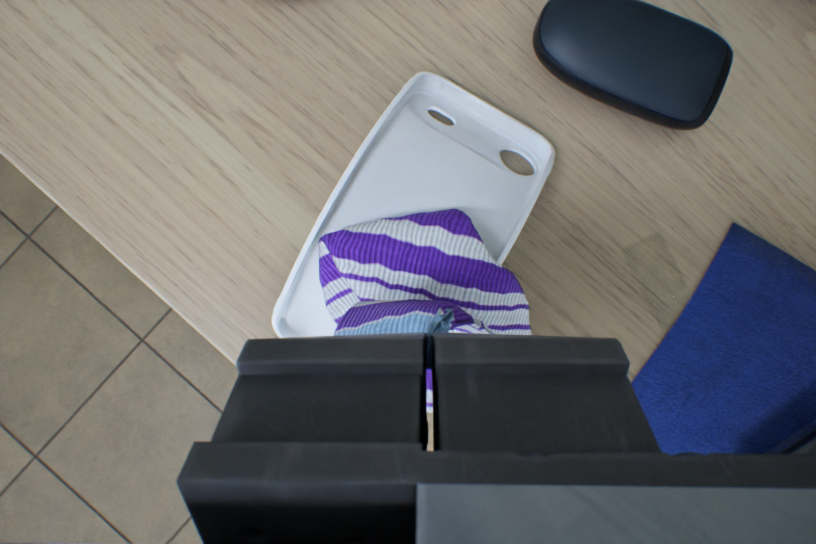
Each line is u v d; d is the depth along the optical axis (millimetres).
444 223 219
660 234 271
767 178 272
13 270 1118
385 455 55
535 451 54
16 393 1112
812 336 269
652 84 247
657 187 271
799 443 235
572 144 271
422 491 51
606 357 69
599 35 246
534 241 270
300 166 269
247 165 269
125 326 1119
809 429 263
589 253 270
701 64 246
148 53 269
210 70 270
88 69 269
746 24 274
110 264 1121
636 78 247
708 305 269
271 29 270
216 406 1120
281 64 270
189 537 1111
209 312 267
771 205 272
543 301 269
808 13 274
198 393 1118
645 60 245
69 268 1120
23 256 1119
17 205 1121
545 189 271
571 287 270
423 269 220
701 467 53
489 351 70
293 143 269
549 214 270
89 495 1110
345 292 239
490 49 272
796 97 273
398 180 234
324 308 250
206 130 269
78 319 1117
